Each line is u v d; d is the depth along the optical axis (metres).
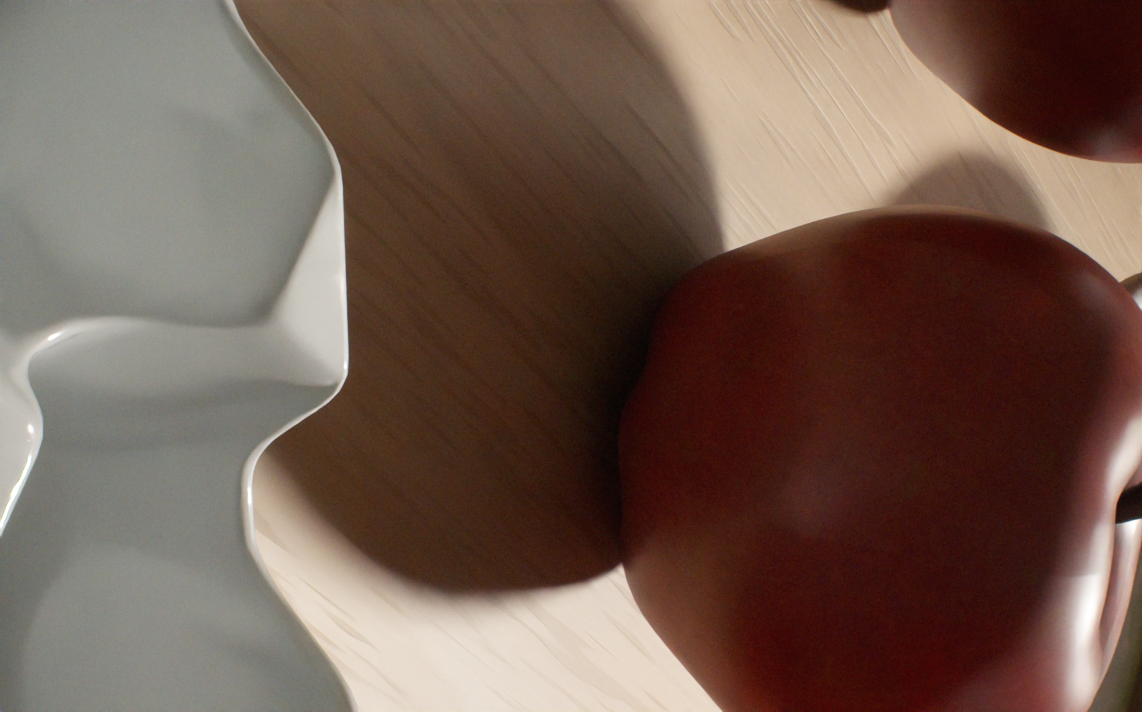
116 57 0.268
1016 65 0.379
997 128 0.451
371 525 0.341
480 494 0.358
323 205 0.265
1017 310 0.352
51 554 0.289
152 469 0.286
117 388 0.275
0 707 0.285
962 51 0.386
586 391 0.373
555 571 0.375
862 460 0.344
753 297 0.362
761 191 0.398
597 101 0.361
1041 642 0.349
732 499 0.352
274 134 0.265
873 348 0.349
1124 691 0.503
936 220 0.363
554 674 0.380
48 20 0.269
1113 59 0.370
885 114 0.421
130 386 0.274
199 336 0.265
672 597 0.367
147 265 0.263
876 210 0.370
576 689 0.386
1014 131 0.395
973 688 0.350
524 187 0.352
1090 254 0.489
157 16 0.268
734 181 0.391
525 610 0.372
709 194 0.387
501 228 0.350
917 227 0.361
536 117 0.351
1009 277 0.355
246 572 0.287
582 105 0.358
